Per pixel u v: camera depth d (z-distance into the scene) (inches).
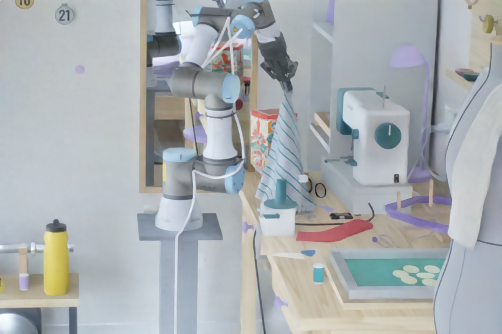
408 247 139.24
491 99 100.72
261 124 158.39
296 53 183.99
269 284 191.52
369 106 149.85
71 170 184.09
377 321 119.59
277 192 142.04
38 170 183.54
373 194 149.57
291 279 128.72
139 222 146.05
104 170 184.65
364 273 128.15
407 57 162.02
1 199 183.88
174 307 145.86
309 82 184.41
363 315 119.73
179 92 139.88
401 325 119.96
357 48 167.49
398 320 119.81
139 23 180.41
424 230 143.70
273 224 141.57
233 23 141.50
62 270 156.28
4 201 184.00
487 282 102.85
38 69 180.25
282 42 146.51
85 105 182.18
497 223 101.79
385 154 148.68
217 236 141.95
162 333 146.44
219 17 142.85
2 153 182.38
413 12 167.25
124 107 182.89
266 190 152.86
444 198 149.13
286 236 142.10
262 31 145.52
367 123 147.50
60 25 179.21
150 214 149.12
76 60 180.58
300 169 149.91
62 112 182.03
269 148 157.90
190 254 144.61
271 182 152.31
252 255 168.14
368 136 147.84
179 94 140.12
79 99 181.89
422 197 149.29
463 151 102.10
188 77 139.24
